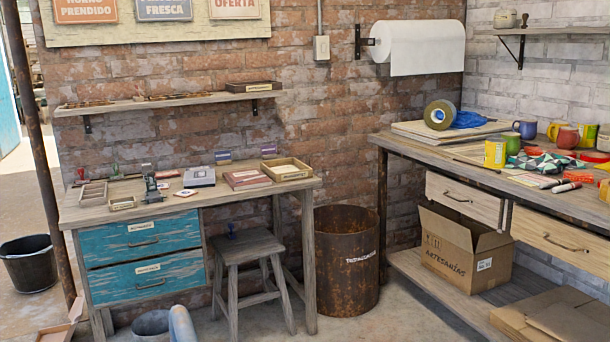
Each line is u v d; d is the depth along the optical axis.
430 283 2.214
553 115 2.129
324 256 2.158
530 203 1.485
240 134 2.203
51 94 1.830
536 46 2.157
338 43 2.283
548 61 2.112
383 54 2.190
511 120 2.286
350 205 2.463
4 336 2.168
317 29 2.222
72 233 1.560
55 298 2.494
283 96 2.240
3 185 4.644
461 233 2.039
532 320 1.773
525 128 2.042
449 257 2.179
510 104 2.357
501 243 2.085
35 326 2.243
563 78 2.051
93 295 1.629
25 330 2.212
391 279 2.571
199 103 1.886
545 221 1.423
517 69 2.283
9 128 6.183
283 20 2.139
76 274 2.755
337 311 2.228
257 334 2.134
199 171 1.912
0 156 5.946
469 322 1.914
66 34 1.779
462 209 1.778
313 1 2.173
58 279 2.701
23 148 6.374
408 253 2.528
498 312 1.861
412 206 2.764
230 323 1.970
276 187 1.799
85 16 1.774
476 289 2.098
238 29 2.046
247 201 2.315
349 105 2.402
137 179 1.968
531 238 1.484
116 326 2.208
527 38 2.200
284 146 2.313
